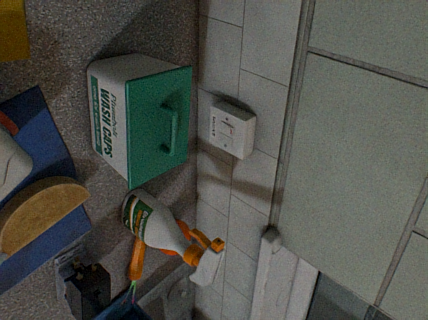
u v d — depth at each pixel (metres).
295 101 0.602
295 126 0.618
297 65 0.572
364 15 0.478
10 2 0.414
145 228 0.646
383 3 0.458
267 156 0.675
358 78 0.515
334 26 0.510
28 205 0.494
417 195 0.520
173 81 0.511
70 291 0.589
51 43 0.469
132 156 0.501
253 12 0.581
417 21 0.441
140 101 0.476
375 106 0.513
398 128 0.503
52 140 0.519
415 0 0.434
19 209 0.486
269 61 0.595
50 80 0.486
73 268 0.615
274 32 0.569
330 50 0.527
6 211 0.485
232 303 0.949
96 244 0.669
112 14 0.523
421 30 0.441
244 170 0.731
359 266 0.637
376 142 0.532
